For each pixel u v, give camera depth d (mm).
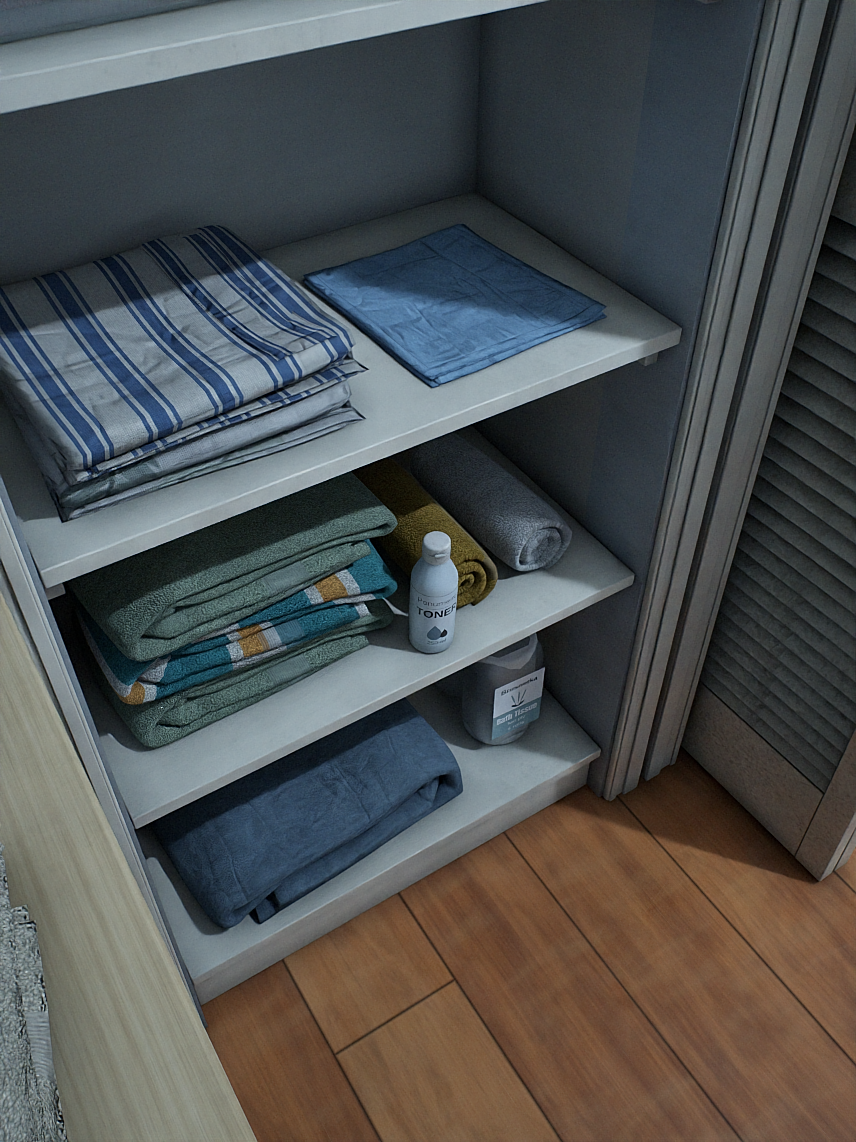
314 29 675
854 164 1028
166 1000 534
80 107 997
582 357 1034
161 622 1035
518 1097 1344
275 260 1178
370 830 1447
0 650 706
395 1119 1325
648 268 1087
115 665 1076
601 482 1316
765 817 1600
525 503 1287
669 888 1554
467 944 1492
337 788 1442
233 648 1109
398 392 991
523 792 1535
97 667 1174
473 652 1231
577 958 1477
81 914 568
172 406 847
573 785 1659
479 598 1282
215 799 1431
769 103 909
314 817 1414
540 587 1308
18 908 563
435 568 1142
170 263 1028
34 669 695
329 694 1186
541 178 1185
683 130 973
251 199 1151
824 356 1157
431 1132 1314
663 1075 1363
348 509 1125
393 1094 1347
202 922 1390
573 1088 1351
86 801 620
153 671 1082
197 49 643
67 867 589
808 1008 1425
